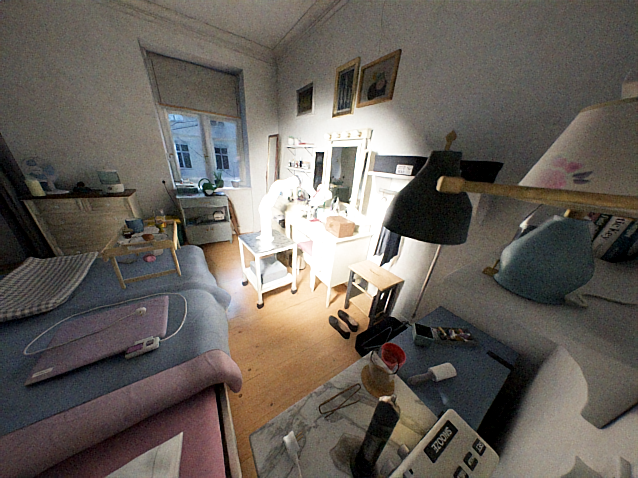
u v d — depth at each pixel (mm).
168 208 2708
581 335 300
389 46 1334
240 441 953
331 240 1534
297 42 2228
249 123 2834
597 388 322
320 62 1957
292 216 2082
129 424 580
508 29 867
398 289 1628
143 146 2328
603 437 311
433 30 1105
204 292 1159
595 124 279
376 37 1403
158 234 1257
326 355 1406
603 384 316
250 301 1869
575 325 320
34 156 1935
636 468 235
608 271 523
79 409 582
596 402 325
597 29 691
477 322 1173
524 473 450
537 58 814
